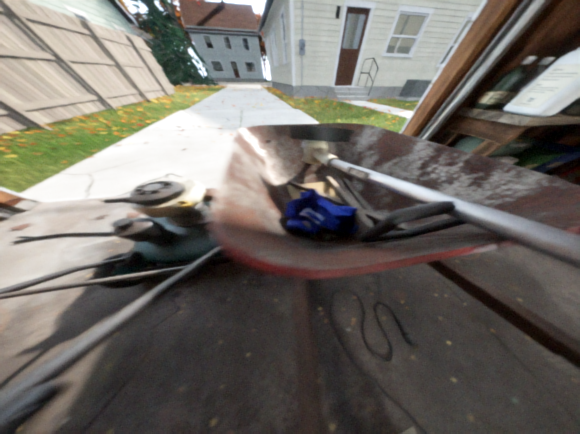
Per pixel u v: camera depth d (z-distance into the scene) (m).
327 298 0.580
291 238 0.360
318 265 0.111
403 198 0.430
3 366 0.434
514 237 0.116
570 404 0.398
